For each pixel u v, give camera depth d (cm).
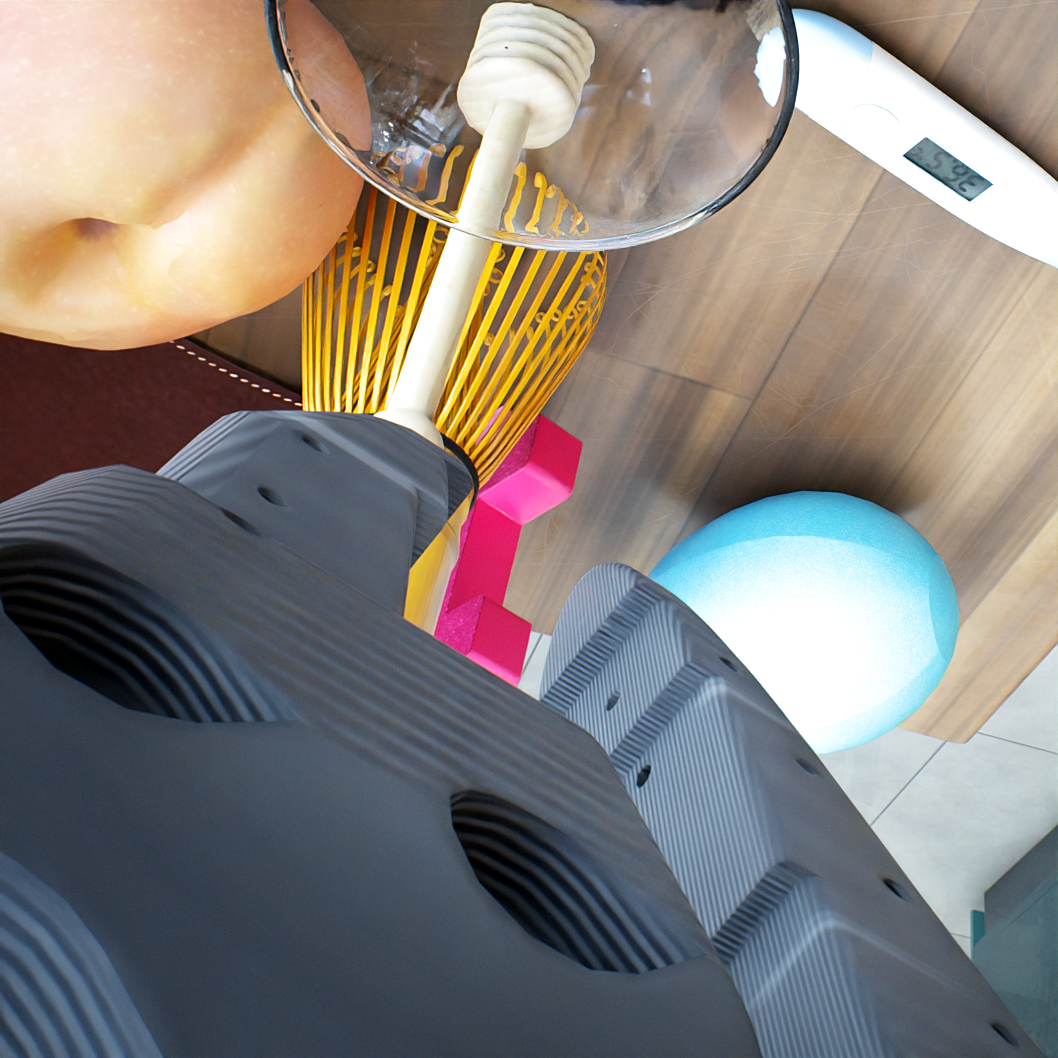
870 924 7.7
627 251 32.9
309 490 7.8
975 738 223.6
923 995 7.3
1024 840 242.7
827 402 35.7
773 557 34.2
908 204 31.6
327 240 26.0
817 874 7.8
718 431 36.6
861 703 33.8
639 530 39.4
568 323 34.5
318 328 28.7
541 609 42.0
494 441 28.5
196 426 34.1
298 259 25.4
